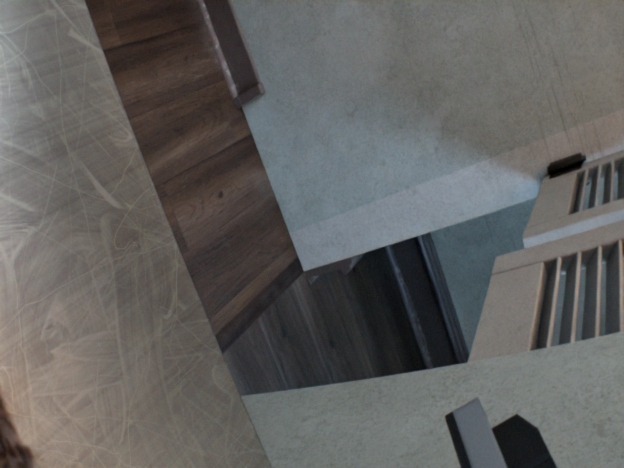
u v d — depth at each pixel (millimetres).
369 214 1514
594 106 1130
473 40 1225
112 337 210
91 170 217
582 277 1790
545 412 421
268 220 1618
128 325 217
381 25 1327
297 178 1600
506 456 84
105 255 215
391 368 1985
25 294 185
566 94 1154
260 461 257
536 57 1164
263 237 1586
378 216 1502
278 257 1620
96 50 230
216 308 1393
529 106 1206
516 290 745
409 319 2159
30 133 198
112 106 231
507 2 1158
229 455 243
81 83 221
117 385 207
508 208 1857
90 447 192
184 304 242
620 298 609
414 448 469
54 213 200
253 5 1492
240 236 1513
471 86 1261
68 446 186
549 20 1124
